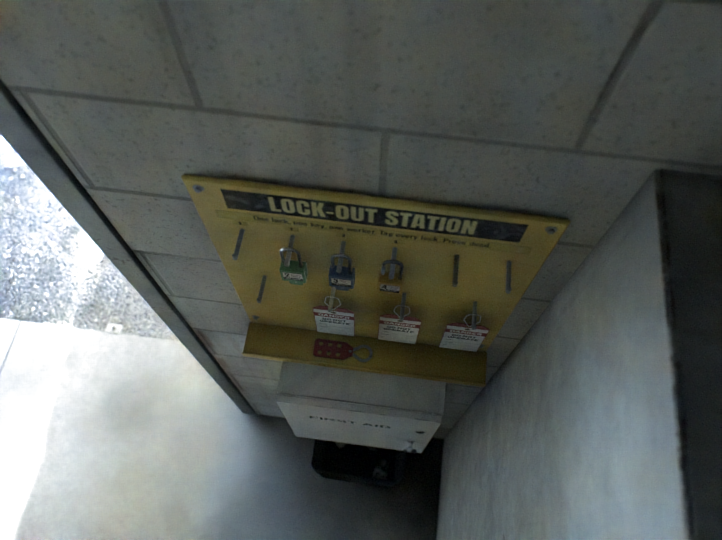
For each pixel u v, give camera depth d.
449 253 0.871
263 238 0.904
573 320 0.847
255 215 0.841
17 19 0.573
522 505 0.996
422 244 0.857
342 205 0.786
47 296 2.525
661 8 0.473
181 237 0.966
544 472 0.895
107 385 2.369
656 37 0.498
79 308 2.504
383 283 0.911
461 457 1.724
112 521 2.160
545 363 0.964
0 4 0.559
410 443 1.523
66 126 0.725
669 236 0.601
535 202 0.744
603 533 0.650
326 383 1.312
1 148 2.839
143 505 2.184
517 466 1.062
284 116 0.654
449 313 1.084
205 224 0.887
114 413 2.323
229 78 0.610
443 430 2.142
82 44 0.593
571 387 0.819
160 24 0.556
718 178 0.633
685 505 0.495
